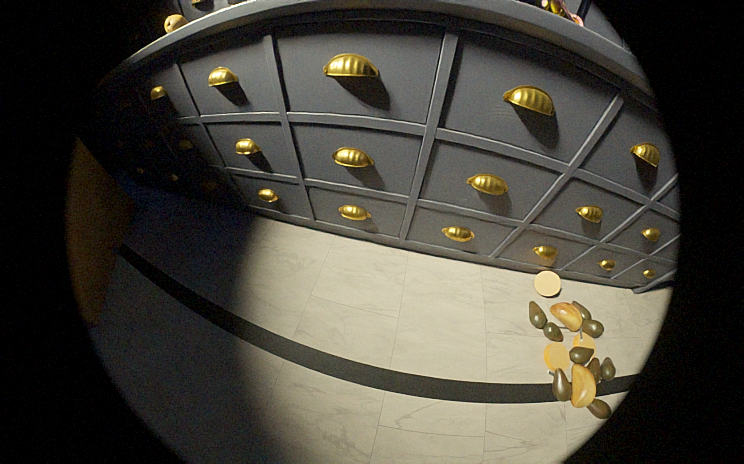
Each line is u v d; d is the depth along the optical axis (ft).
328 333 1.801
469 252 2.154
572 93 0.755
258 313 1.865
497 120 1.045
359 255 2.468
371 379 1.522
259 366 1.501
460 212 1.707
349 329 1.843
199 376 1.314
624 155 0.835
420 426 1.233
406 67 0.963
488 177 1.352
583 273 1.915
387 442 1.144
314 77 1.110
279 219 2.782
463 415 1.273
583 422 0.988
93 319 1.236
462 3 0.596
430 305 2.044
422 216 1.898
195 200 3.048
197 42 0.932
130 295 1.686
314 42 0.934
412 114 1.179
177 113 1.507
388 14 0.751
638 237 1.228
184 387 1.202
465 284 2.220
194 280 2.016
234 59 1.052
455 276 2.296
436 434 1.177
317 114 1.306
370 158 1.523
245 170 1.967
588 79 0.661
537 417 1.148
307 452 1.046
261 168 1.907
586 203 1.228
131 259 2.051
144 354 1.285
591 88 0.685
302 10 0.768
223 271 2.159
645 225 1.104
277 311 1.907
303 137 1.507
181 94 1.321
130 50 1.427
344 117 1.286
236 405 1.218
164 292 1.830
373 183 1.727
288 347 1.666
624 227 1.208
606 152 0.887
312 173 1.803
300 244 2.535
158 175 2.671
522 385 1.390
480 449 1.044
